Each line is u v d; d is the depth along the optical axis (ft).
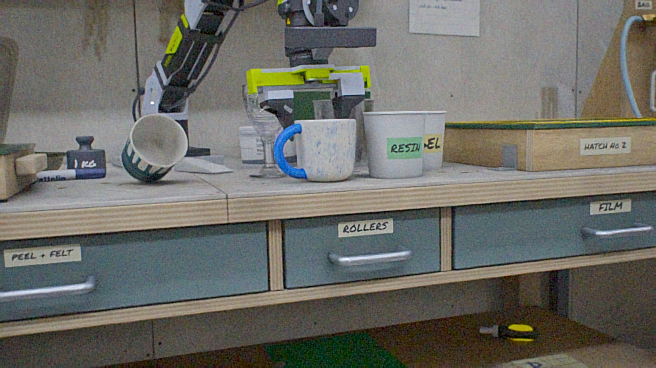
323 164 2.828
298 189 2.630
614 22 6.093
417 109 5.487
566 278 5.915
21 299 2.255
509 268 3.111
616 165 3.318
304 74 2.968
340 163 2.844
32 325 2.411
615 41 5.101
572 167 3.225
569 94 6.000
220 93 4.912
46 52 4.479
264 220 2.740
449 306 5.792
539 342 4.717
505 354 4.498
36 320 2.414
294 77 2.955
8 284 2.357
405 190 2.785
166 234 2.531
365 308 5.511
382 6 5.285
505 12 5.681
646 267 6.536
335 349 4.642
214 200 2.511
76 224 2.347
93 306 2.465
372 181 2.884
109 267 2.471
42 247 2.382
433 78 5.509
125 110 4.693
